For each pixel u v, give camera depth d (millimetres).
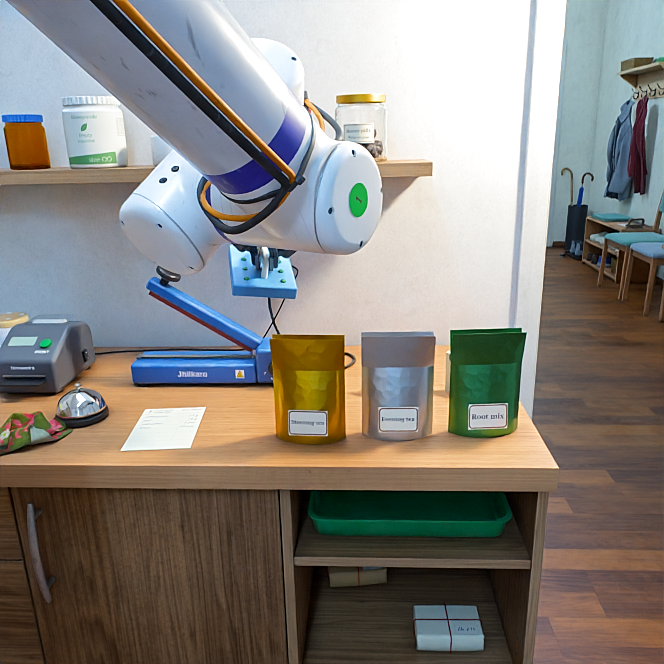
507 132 1241
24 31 1231
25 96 1269
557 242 6949
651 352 3596
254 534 951
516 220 1292
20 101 1272
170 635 1019
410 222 1305
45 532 970
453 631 1090
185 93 368
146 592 995
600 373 3303
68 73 1251
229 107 396
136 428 1001
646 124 5370
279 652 1018
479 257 1320
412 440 943
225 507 939
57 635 1031
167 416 1042
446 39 1196
